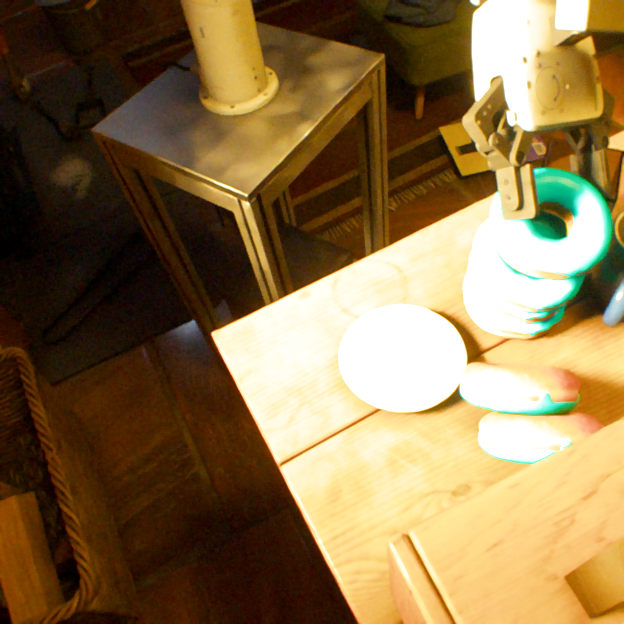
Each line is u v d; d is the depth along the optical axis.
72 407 1.432
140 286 1.628
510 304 0.485
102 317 1.578
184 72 0.962
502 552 0.277
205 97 0.899
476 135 0.418
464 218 0.653
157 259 1.681
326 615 1.100
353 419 0.526
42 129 2.131
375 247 1.271
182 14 2.533
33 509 1.068
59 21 2.288
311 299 0.611
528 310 0.485
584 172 0.482
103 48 2.441
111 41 2.472
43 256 1.740
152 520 1.246
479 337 0.561
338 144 1.889
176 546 1.208
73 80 2.307
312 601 1.118
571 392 0.442
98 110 2.150
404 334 0.564
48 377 1.483
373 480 0.491
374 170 1.085
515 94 0.413
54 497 1.082
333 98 0.874
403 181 1.754
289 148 0.818
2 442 1.296
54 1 2.214
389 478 0.491
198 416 1.376
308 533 1.195
